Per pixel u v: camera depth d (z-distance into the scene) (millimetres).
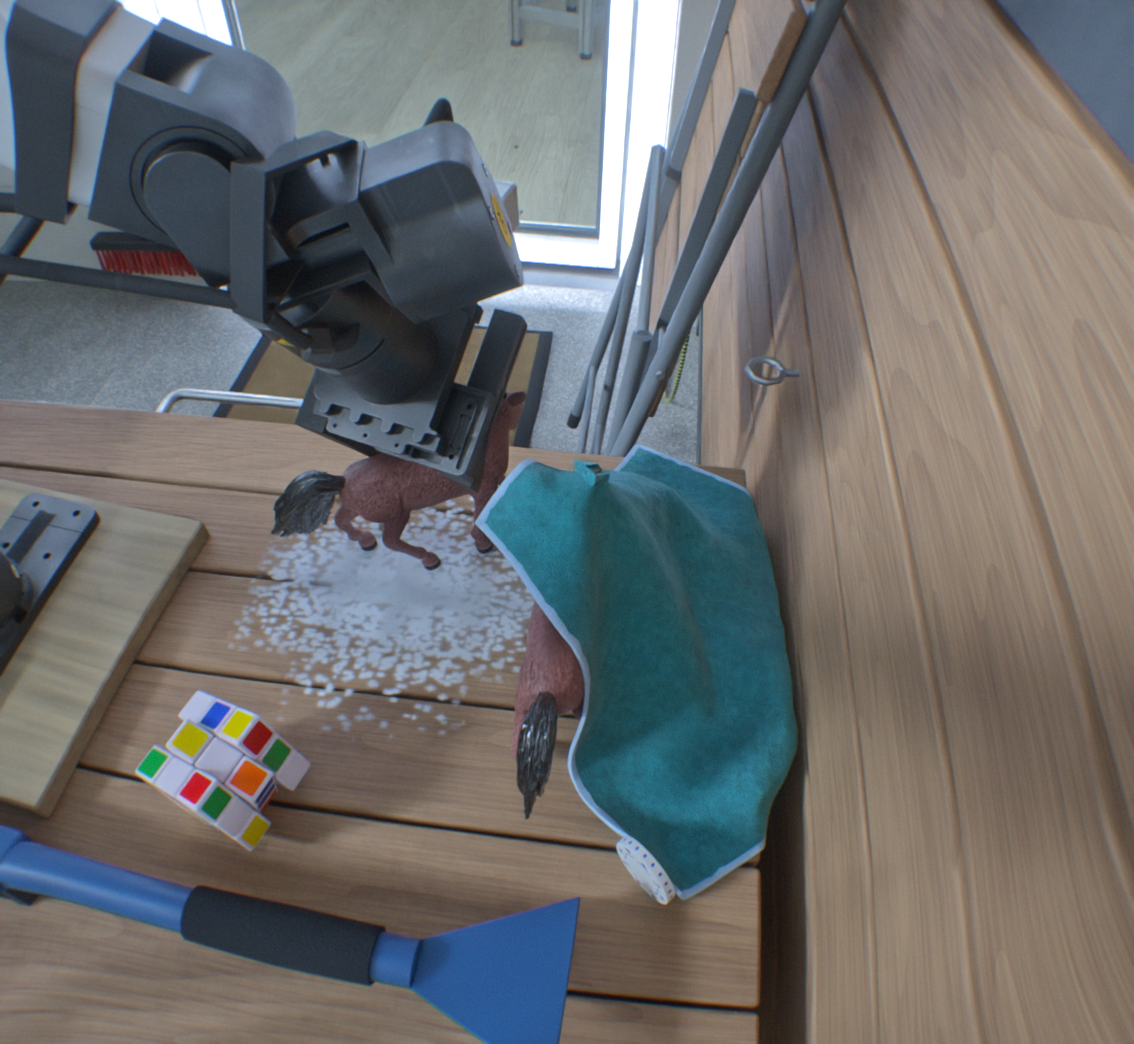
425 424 413
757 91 487
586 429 1122
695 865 433
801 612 526
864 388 436
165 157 253
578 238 1730
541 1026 349
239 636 523
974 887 246
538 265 1753
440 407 418
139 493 601
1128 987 171
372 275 314
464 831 457
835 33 565
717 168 597
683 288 684
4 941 397
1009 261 270
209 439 638
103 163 256
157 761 408
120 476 615
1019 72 262
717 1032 380
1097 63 211
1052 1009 194
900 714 336
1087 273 216
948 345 323
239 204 266
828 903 400
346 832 443
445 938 374
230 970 393
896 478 381
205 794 387
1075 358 222
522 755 379
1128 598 186
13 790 431
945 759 291
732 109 560
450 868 432
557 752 475
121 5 268
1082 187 219
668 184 910
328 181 308
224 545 571
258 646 518
